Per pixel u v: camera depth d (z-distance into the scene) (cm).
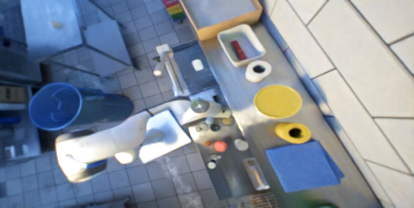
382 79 23.2
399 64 20.3
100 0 256.3
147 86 212.1
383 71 22.5
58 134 221.8
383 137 27.8
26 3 150.3
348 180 38.2
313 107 42.6
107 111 164.5
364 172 37.4
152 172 189.2
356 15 22.5
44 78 245.4
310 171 38.9
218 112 59.1
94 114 148.4
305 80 43.2
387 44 20.7
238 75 47.8
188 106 55.3
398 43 19.3
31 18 145.2
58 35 135.4
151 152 109.9
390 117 25.0
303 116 42.6
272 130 43.2
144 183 188.3
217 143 89.6
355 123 32.7
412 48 18.3
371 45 22.4
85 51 241.7
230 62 49.0
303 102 43.2
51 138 222.5
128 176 193.3
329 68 32.4
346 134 37.5
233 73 48.1
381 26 20.2
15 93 203.3
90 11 255.5
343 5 23.6
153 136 99.4
